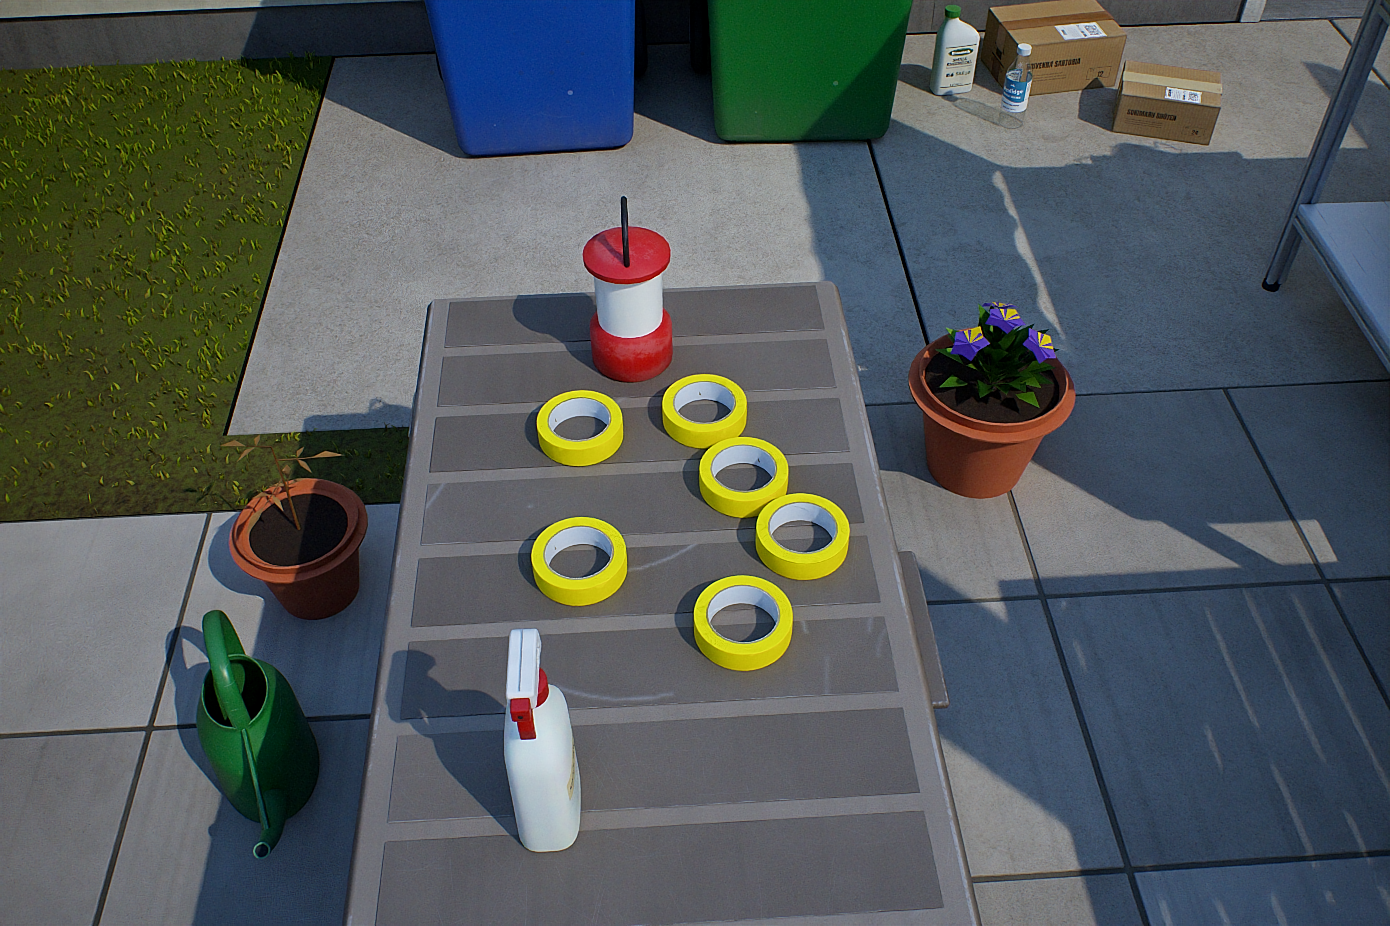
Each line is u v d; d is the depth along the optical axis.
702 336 1.749
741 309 1.786
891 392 2.529
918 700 1.329
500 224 2.952
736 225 2.936
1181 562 2.206
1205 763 1.928
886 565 1.458
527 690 1.034
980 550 2.232
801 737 1.297
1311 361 2.578
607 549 1.467
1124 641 2.090
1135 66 3.216
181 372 2.595
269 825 1.684
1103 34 3.251
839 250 2.863
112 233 2.943
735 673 1.353
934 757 1.281
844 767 1.272
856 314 2.702
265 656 2.091
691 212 2.975
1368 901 1.770
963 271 2.803
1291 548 2.225
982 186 3.037
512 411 1.648
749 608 1.415
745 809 1.243
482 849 1.214
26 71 3.492
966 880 1.193
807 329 1.753
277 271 2.836
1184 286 2.756
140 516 2.319
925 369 2.260
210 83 3.416
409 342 2.657
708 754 1.284
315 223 2.965
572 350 1.732
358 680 2.055
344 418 2.496
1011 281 2.776
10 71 3.484
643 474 1.562
